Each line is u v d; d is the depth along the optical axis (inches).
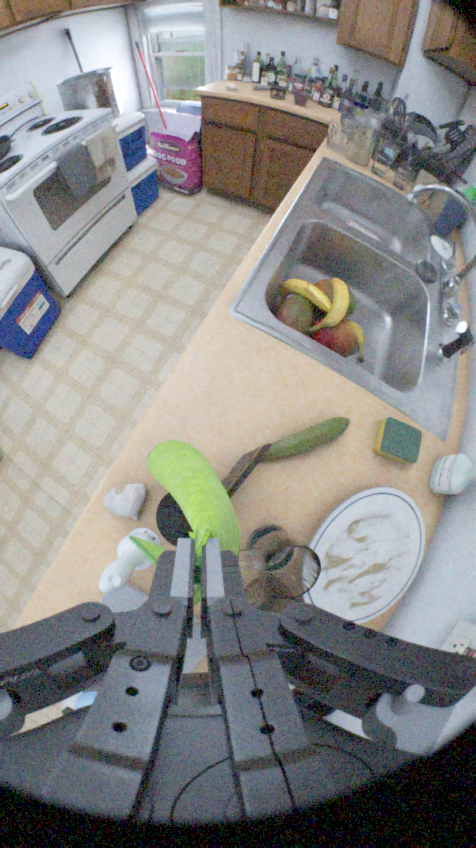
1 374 60.28
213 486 6.84
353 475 16.18
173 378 19.27
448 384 17.42
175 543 15.53
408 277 22.14
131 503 14.75
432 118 25.07
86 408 56.24
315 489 16.15
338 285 22.41
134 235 71.74
